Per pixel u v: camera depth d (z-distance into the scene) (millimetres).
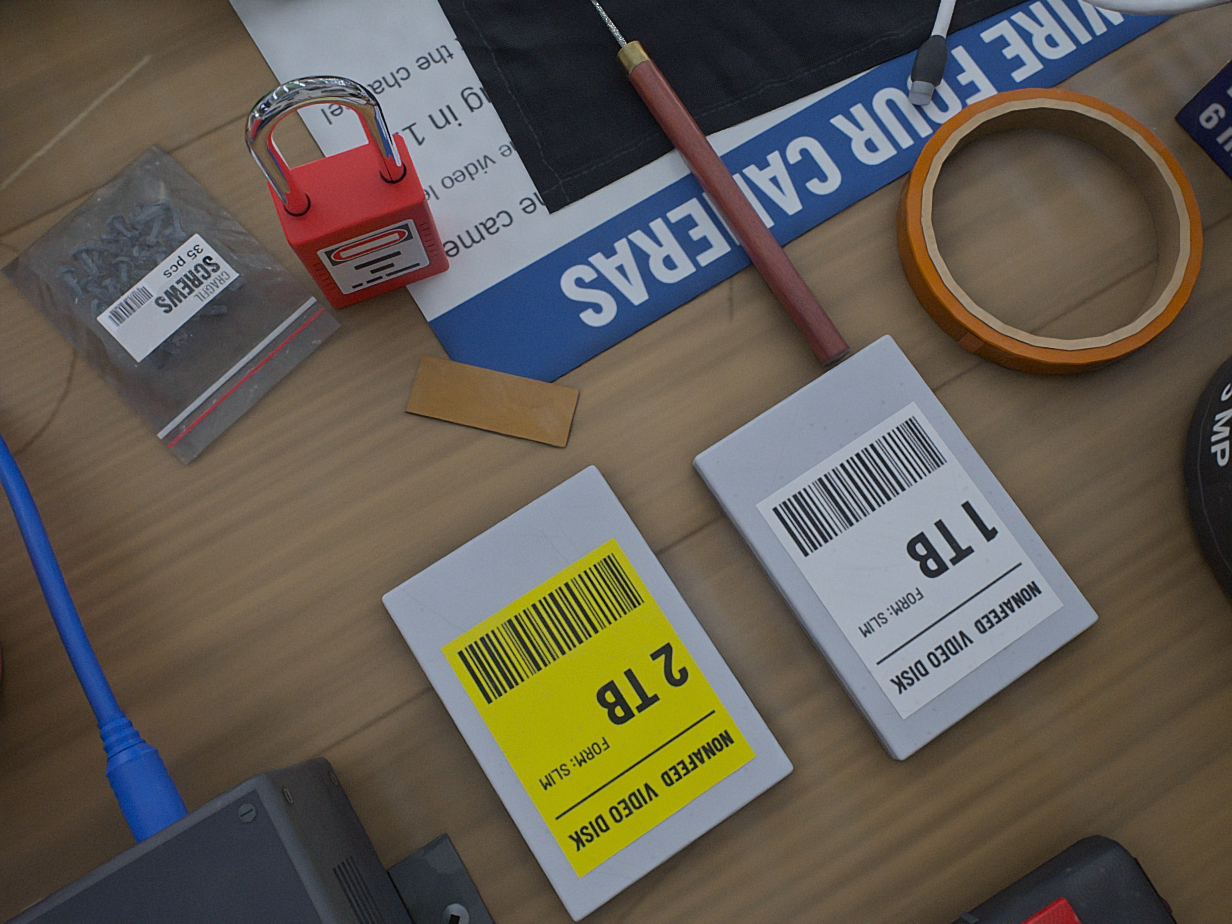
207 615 278
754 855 268
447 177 308
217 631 277
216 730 271
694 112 313
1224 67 295
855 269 305
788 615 282
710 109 314
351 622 279
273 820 215
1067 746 276
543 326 298
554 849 258
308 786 240
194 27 318
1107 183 314
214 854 213
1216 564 281
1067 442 295
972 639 272
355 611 279
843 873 268
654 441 292
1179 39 326
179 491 285
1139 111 320
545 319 298
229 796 216
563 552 275
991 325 290
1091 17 326
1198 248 297
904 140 314
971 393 298
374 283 291
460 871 263
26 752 269
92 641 276
